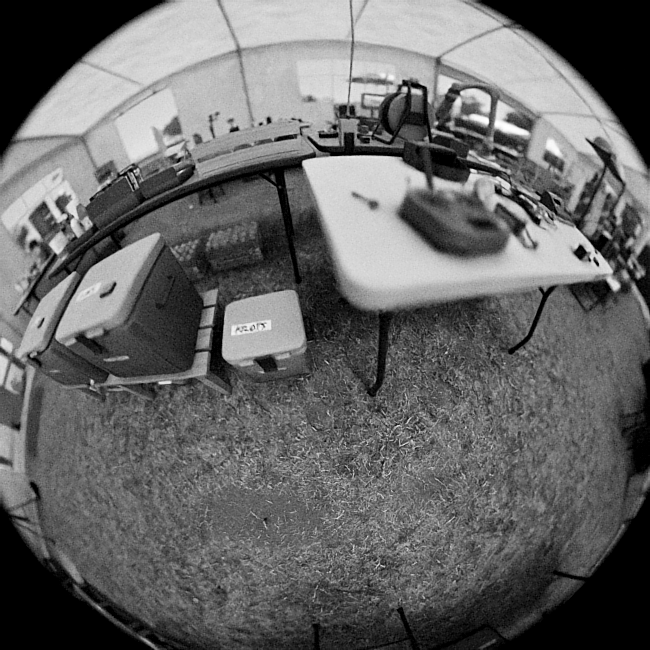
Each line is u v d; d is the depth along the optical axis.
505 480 0.570
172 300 0.575
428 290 0.231
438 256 0.240
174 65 0.745
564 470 0.469
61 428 0.700
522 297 1.105
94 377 0.566
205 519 0.588
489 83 1.065
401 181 0.391
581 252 0.246
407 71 1.360
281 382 0.926
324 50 1.126
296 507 0.639
